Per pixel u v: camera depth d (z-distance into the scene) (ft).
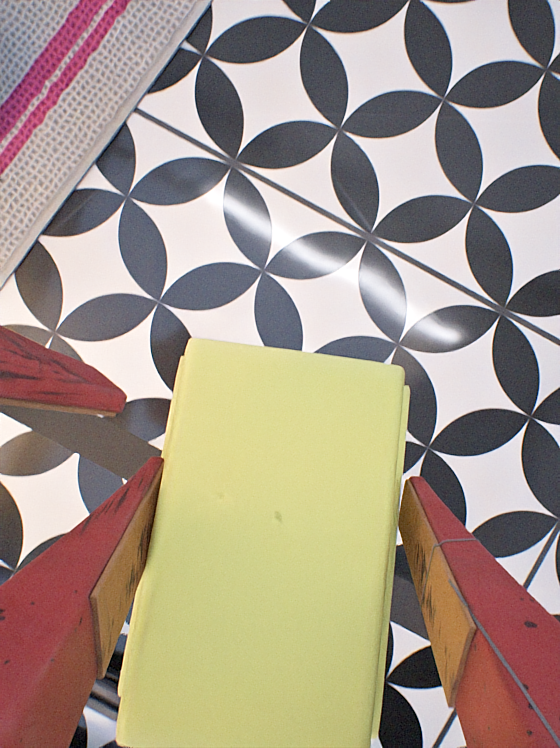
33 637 0.249
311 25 1.131
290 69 1.132
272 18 1.130
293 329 1.144
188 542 0.379
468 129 1.139
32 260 1.135
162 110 1.131
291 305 1.143
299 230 1.140
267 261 1.140
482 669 0.265
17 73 1.116
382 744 1.165
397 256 1.143
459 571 0.320
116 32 1.117
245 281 1.141
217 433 0.396
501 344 1.149
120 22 1.116
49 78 1.117
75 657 0.266
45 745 0.235
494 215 1.143
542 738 0.215
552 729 0.219
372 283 1.144
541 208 1.144
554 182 1.143
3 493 1.145
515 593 0.302
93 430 1.143
